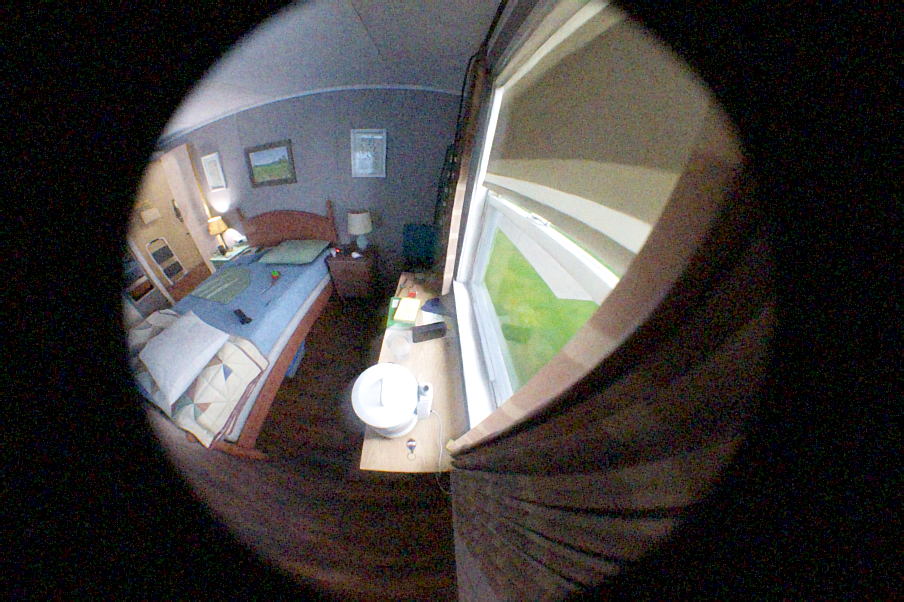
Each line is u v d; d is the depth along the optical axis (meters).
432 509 0.697
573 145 0.208
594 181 0.182
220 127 0.754
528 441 0.140
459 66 0.698
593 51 0.116
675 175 0.085
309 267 1.416
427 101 1.088
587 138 0.179
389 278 2.220
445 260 1.015
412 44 0.505
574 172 0.216
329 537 0.448
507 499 0.122
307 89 0.833
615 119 0.129
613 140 0.140
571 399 0.053
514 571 0.072
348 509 0.604
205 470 0.390
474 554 0.156
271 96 0.757
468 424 0.618
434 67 0.729
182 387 0.332
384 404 0.406
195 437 0.283
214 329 0.569
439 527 0.616
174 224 1.299
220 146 0.867
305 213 1.515
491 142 0.624
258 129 0.923
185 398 0.337
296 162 1.228
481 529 0.158
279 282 1.189
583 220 0.210
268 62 0.384
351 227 1.486
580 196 0.211
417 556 0.469
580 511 0.060
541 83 0.255
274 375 0.894
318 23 0.264
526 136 0.348
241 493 0.424
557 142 0.244
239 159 1.028
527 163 0.353
